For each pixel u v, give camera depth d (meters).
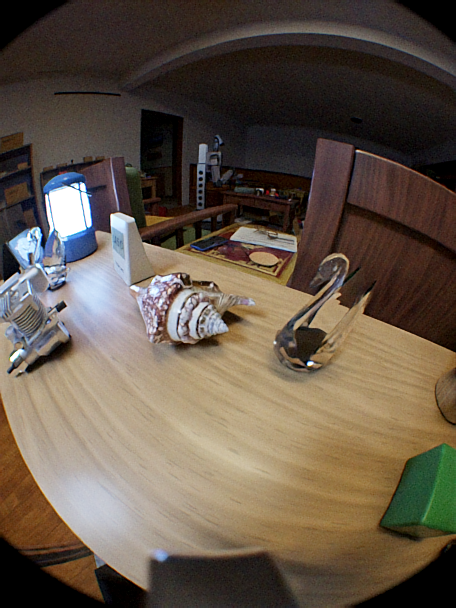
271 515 0.055
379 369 0.141
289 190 3.567
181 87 2.142
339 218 0.219
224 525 0.050
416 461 0.053
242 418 0.111
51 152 1.265
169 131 4.004
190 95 2.559
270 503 0.062
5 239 0.808
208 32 0.663
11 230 0.817
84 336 0.151
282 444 0.095
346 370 0.143
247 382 0.135
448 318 0.193
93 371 0.124
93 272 0.250
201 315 0.136
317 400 0.122
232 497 0.066
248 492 0.069
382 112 1.650
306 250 0.271
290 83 1.805
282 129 4.581
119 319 0.177
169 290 0.135
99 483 0.056
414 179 0.137
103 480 0.059
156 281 0.149
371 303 0.278
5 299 0.079
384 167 0.153
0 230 0.742
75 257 0.274
